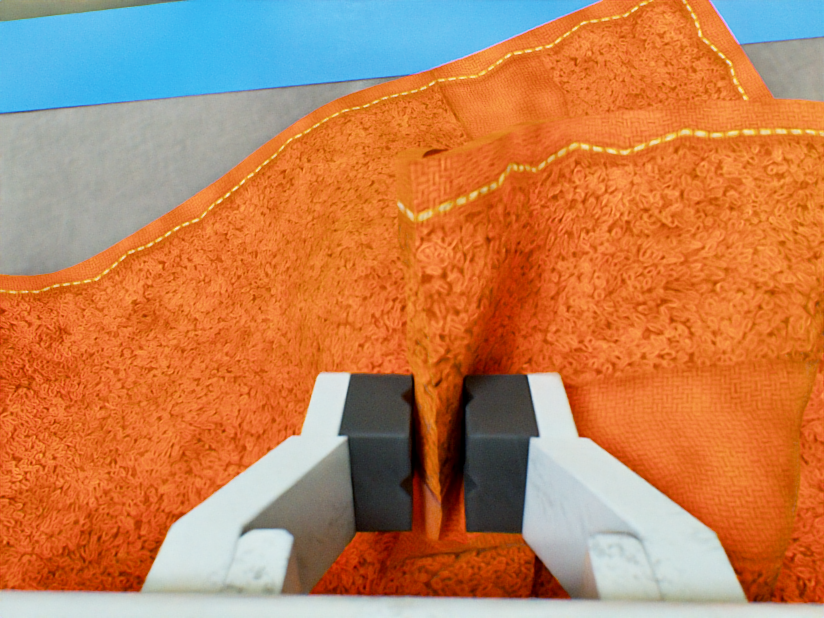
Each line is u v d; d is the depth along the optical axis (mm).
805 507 118
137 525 127
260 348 151
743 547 92
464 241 84
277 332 150
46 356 159
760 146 114
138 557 123
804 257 110
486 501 91
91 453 140
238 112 191
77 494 133
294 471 79
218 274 170
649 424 102
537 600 55
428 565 92
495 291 94
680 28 174
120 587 119
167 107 196
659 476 98
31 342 160
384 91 178
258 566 66
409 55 188
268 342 151
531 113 172
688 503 95
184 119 193
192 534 70
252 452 134
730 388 102
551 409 90
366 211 143
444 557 92
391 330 121
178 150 190
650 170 113
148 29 206
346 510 90
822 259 111
